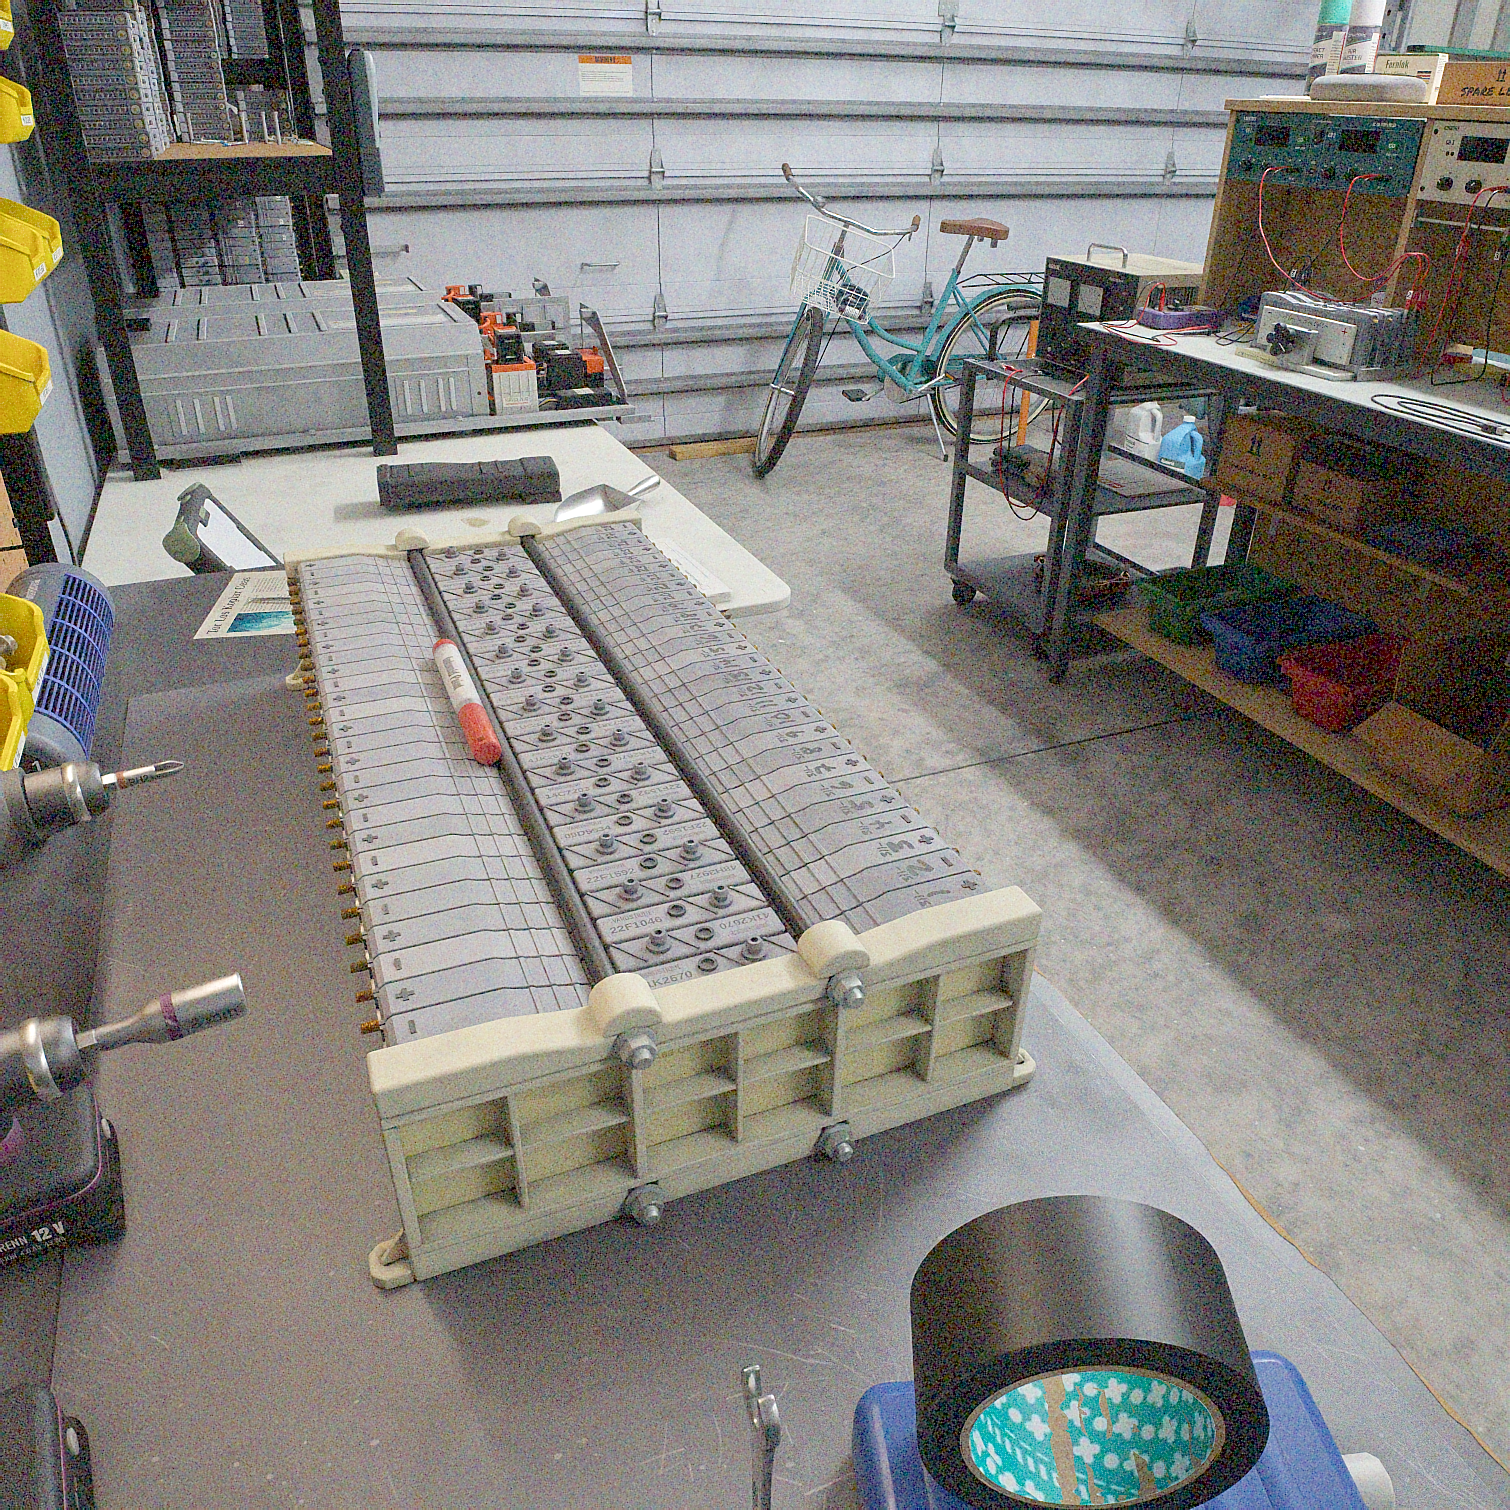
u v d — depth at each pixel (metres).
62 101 1.585
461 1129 0.451
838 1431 0.410
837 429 5.166
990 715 2.806
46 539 1.071
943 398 4.797
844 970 0.469
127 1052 0.568
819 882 0.533
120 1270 0.461
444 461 1.960
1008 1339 0.310
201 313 2.237
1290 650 2.515
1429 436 1.813
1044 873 2.237
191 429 1.928
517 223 4.284
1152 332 2.477
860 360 5.082
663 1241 0.480
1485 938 2.071
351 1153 0.517
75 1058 0.297
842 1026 0.486
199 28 2.346
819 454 4.821
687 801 0.595
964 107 4.690
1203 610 2.651
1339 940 2.065
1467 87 1.994
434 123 4.021
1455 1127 1.682
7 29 0.775
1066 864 2.264
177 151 1.974
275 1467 0.395
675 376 4.777
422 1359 0.432
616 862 0.547
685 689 0.699
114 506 1.740
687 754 0.629
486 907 0.507
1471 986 1.957
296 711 0.886
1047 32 4.695
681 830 0.571
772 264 4.730
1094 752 2.654
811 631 3.230
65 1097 0.489
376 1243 0.476
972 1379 0.314
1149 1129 0.535
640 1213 0.479
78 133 1.610
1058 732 2.735
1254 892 2.189
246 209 2.544
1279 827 2.387
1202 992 1.941
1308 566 2.827
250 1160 0.512
